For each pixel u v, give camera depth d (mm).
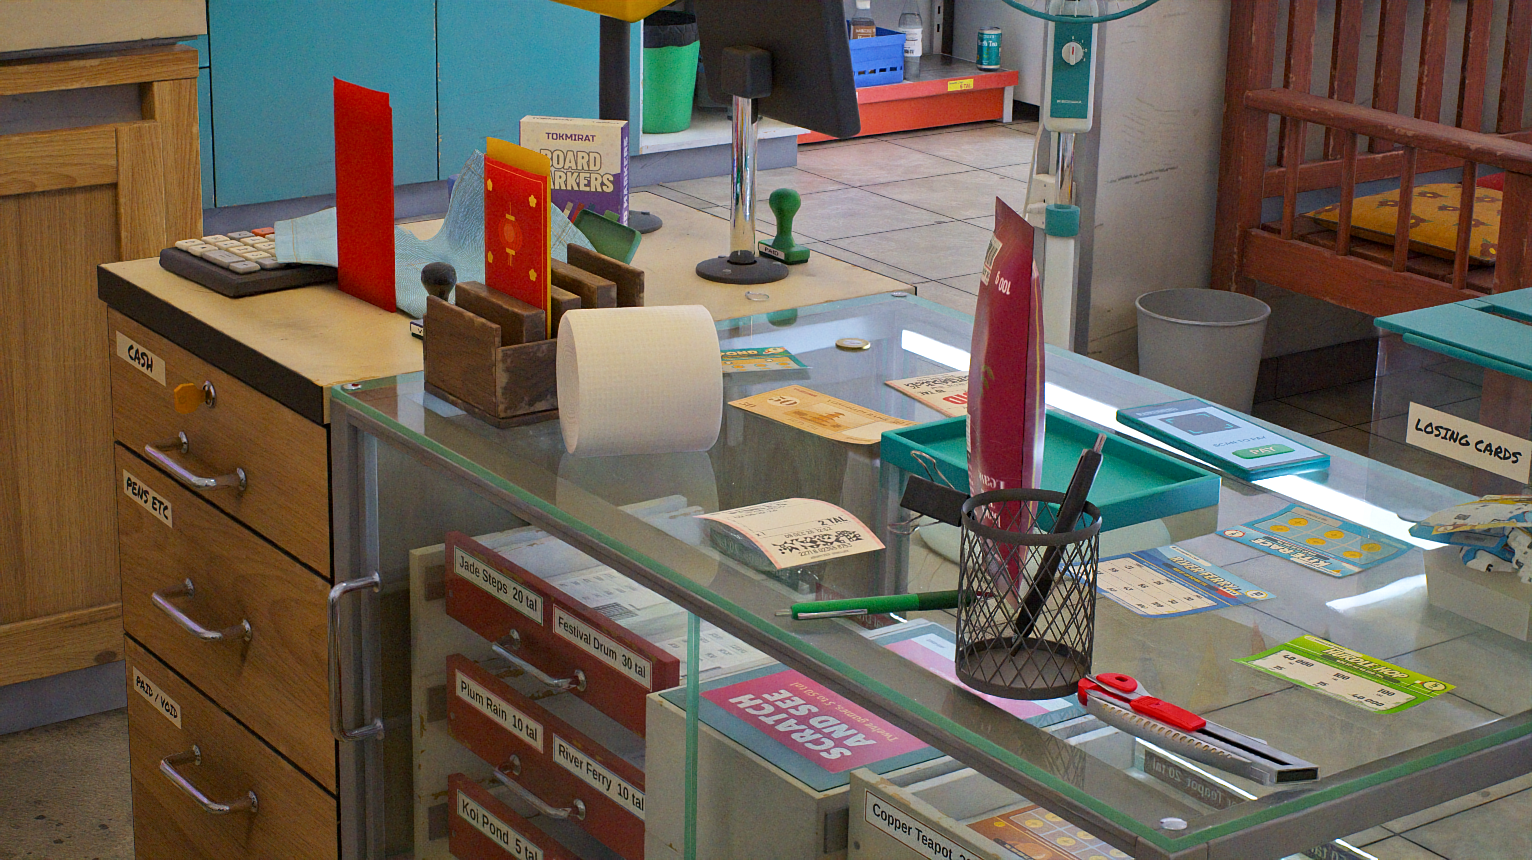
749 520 1770
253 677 2266
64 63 3389
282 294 2306
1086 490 1545
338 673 2069
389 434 1995
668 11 6938
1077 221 4250
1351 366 5277
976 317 1651
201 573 2320
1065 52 4141
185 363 2277
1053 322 4292
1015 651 1569
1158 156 4851
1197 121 4884
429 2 6219
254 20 5984
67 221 3420
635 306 2021
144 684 2463
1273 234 4865
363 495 2062
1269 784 1430
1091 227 4800
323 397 2066
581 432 1870
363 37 6146
